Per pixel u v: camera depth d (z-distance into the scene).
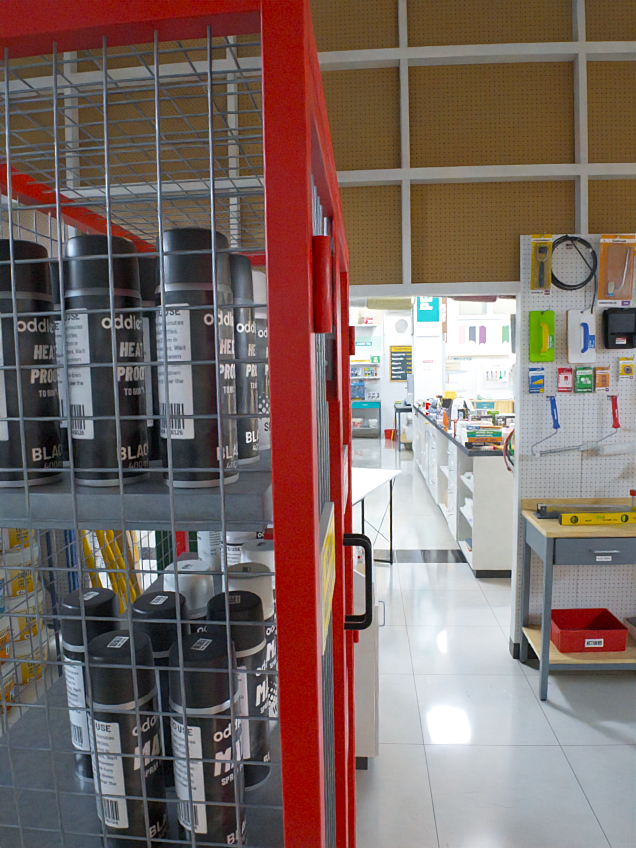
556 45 2.866
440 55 2.921
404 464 9.713
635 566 3.094
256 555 0.779
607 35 2.918
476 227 3.078
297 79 0.377
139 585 3.410
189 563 0.731
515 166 2.947
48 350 0.491
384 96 3.048
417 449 9.524
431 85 3.022
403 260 3.047
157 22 0.384
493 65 2.984
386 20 3.006
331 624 0.861
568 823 1.994
